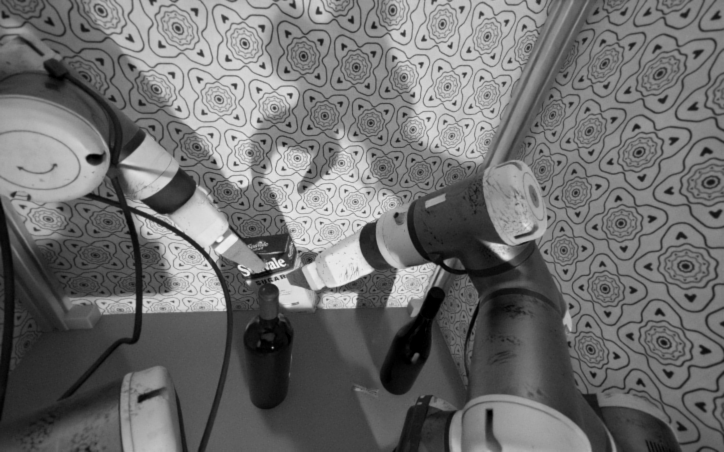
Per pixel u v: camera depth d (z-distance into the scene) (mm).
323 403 610
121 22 382
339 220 636
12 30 367
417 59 472
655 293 351
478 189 215
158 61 412
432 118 537
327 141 526
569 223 460
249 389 555
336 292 774
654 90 361
